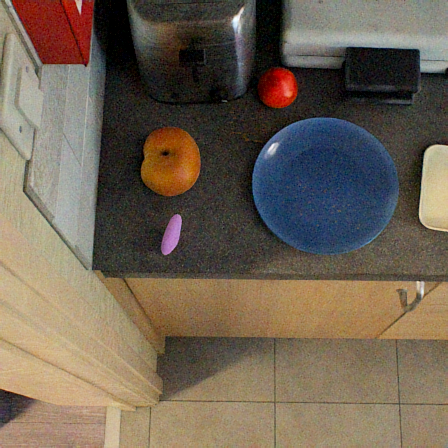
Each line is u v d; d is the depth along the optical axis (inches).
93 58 39.03
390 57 39.17
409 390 72.30
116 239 39.72
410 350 73.44
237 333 65.98
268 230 39.79
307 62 41.25
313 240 39.22
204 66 35.89
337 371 72.90
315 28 38.91
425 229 39.73
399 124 41.55
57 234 33.05
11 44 25.28
